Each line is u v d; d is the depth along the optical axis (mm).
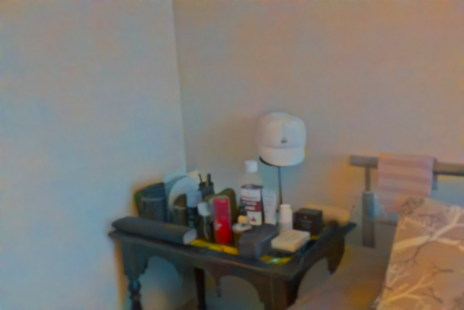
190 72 2234
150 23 2123
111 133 2000
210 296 2429
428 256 1286
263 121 1844
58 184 1830
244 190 1876
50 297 1841
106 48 1954
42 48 1746
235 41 2078
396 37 1732
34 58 1726
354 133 1876
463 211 1369
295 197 2066
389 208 1716
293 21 1922
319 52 1889
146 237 1895
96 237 1980
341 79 1863
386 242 1893
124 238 1916
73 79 1848
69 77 1835
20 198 1721
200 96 2230
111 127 1998
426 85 1710
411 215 1404
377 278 1458
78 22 1850
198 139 2283
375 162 1718
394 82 1763
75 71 1853
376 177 1863
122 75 2024
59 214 1842
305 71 1934
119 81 2014
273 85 2021
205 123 2244
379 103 1805
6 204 1684
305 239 1711
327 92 1902
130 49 2048
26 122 1718
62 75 1812
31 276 1776
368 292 1409
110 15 1960
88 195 1935
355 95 1846
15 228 1715
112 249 2047
